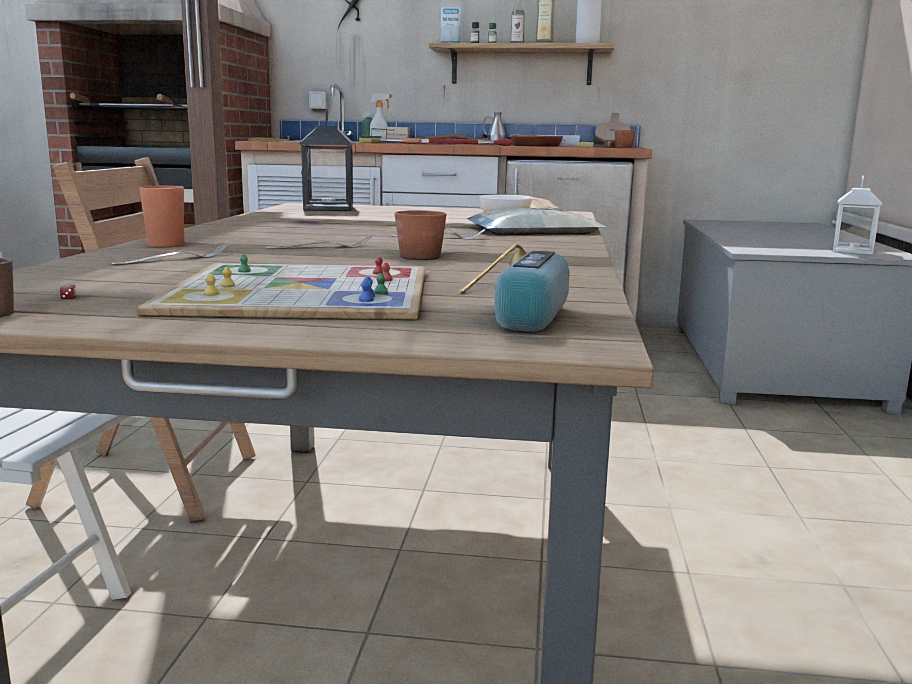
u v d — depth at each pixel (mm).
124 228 2003
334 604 1672
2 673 1090
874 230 2830
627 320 951
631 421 2778
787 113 3843
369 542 1927
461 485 2248
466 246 1542
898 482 2320
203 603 1667
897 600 1723
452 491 2210
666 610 1672
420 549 1899
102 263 1275
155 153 3696
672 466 2404
